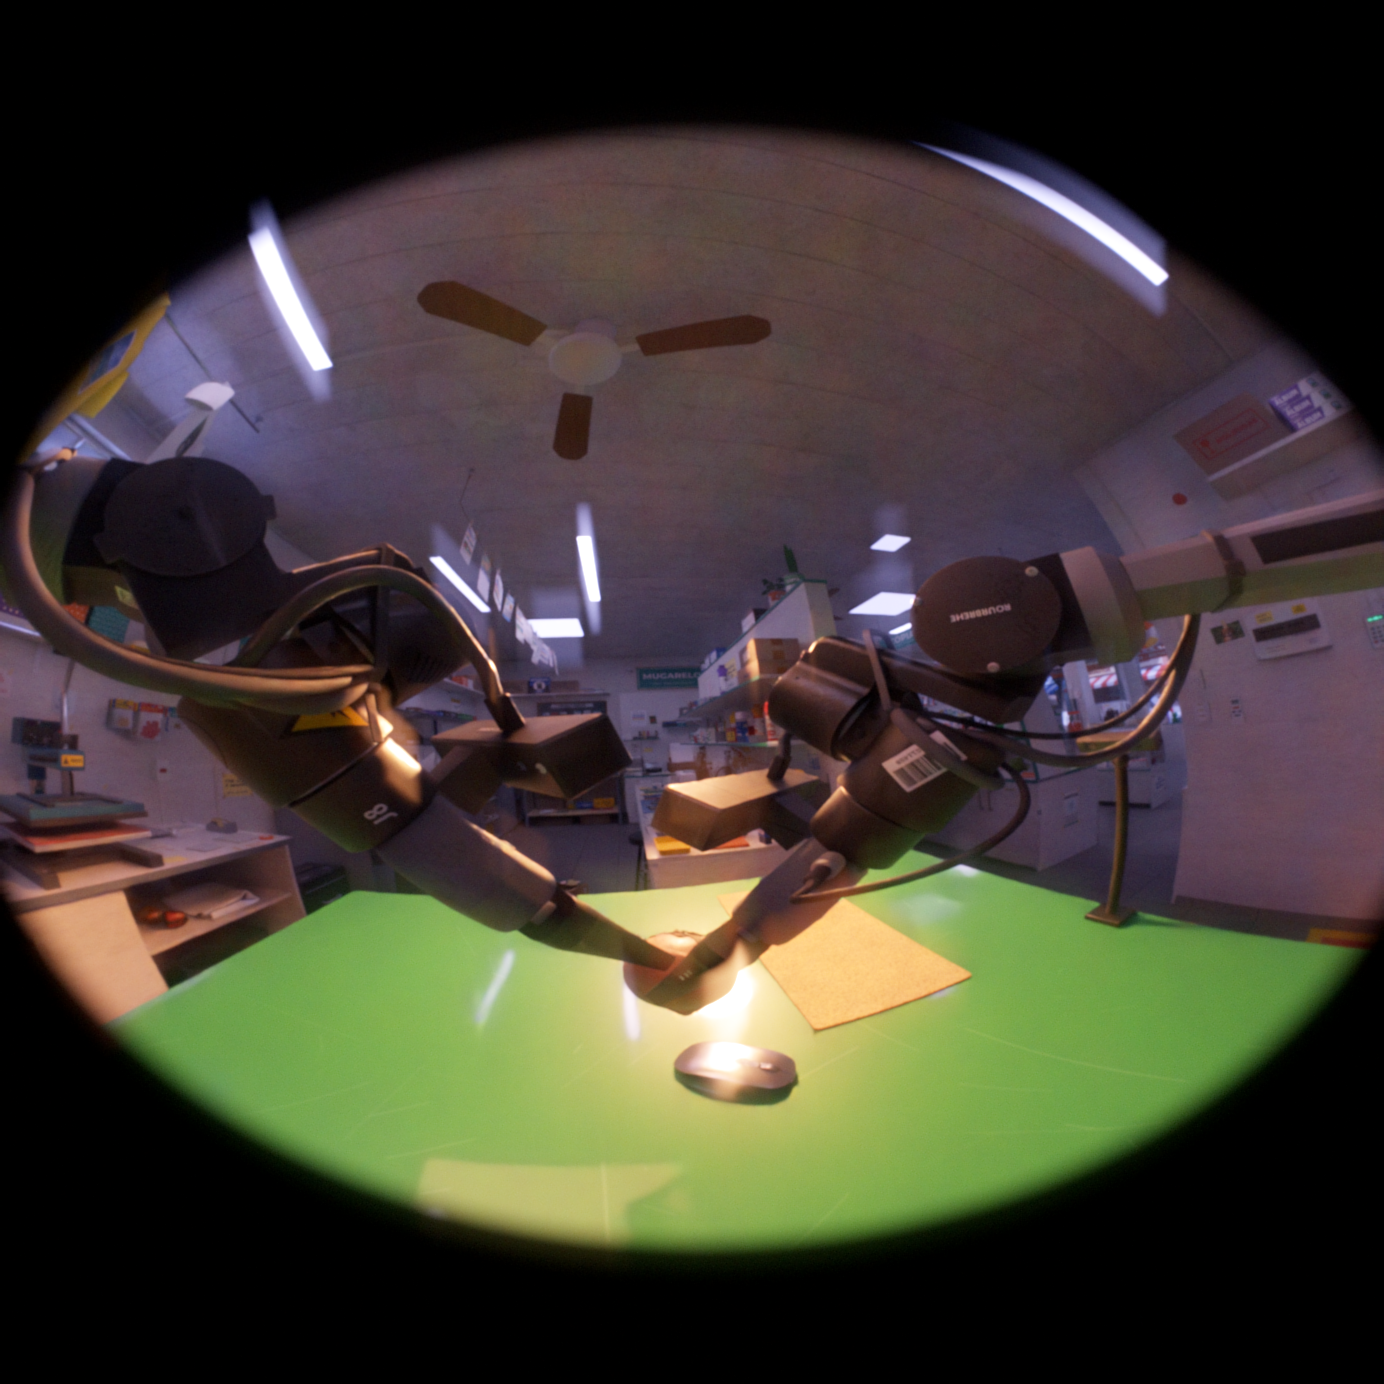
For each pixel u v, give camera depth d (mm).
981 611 119
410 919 513
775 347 874
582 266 472
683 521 2112
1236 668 827
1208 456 579
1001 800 2131
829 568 2870
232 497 59
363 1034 183
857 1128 107
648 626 4191
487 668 136
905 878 95
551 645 4683
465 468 1396
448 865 92
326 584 72
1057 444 1199
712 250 444
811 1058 215
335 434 942
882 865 147
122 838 332
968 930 424
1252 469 451
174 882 612
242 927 750
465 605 3090
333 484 1246
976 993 270
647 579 2934
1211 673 942
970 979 301
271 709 69
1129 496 1123
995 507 1872
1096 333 473
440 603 106
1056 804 1892
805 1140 101
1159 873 1210
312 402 727
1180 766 3284
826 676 186
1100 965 237
